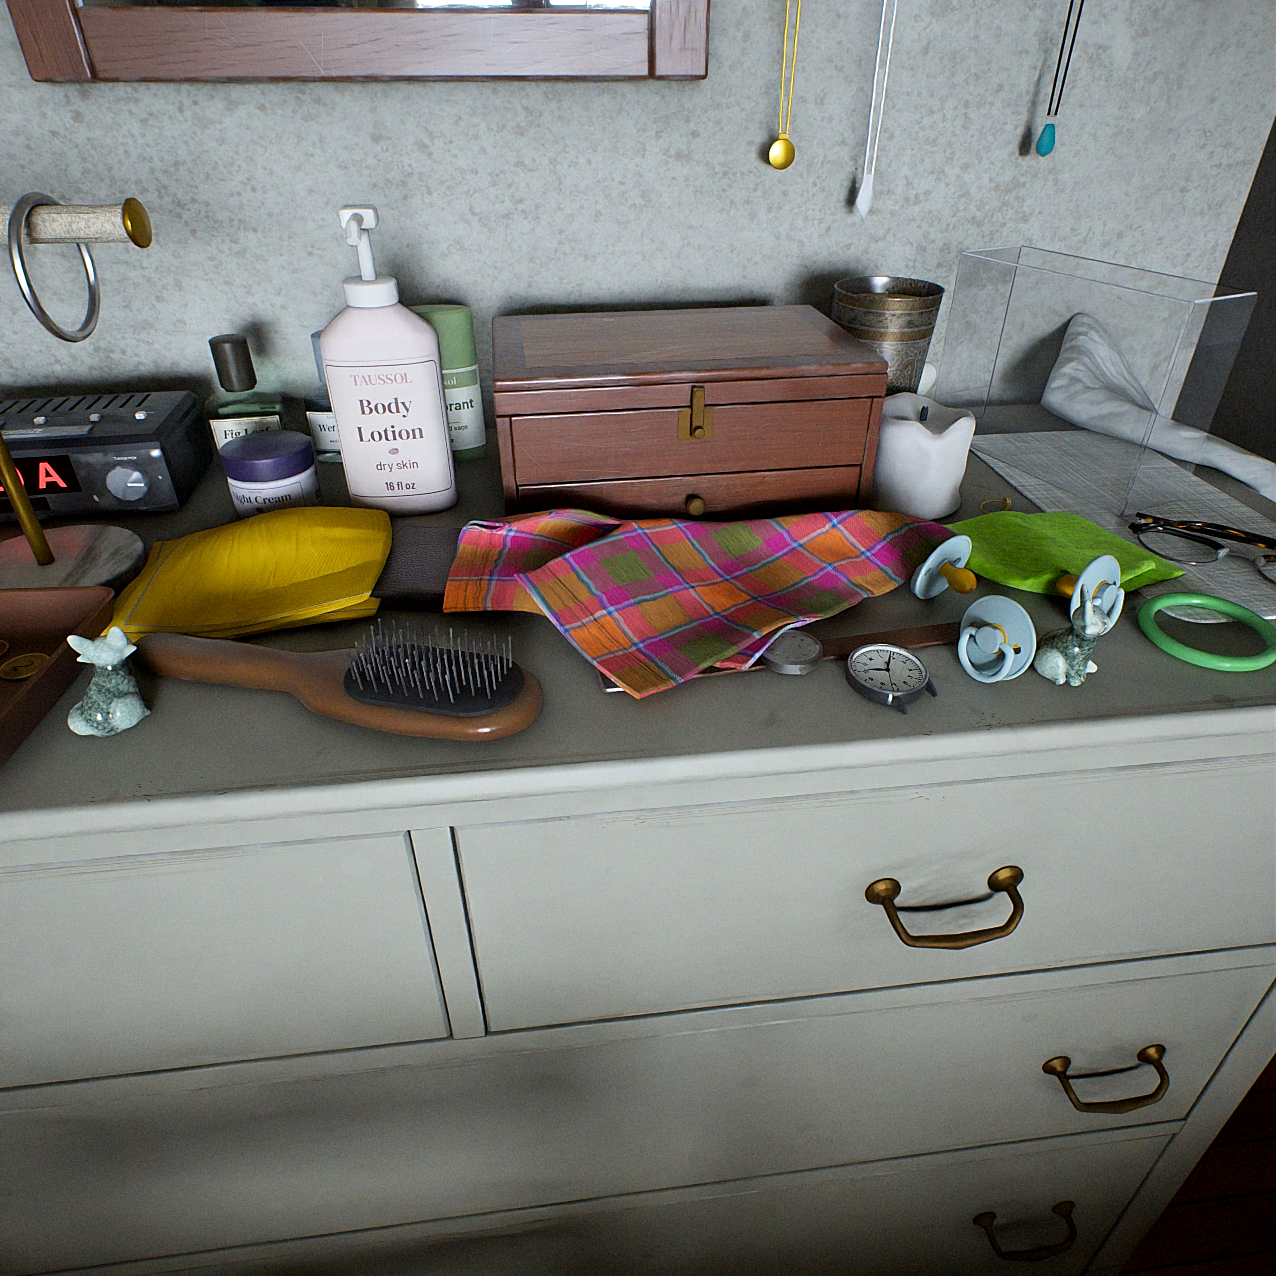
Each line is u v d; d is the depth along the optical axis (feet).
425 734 1.361
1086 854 1.681
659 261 2.509
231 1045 1.680
